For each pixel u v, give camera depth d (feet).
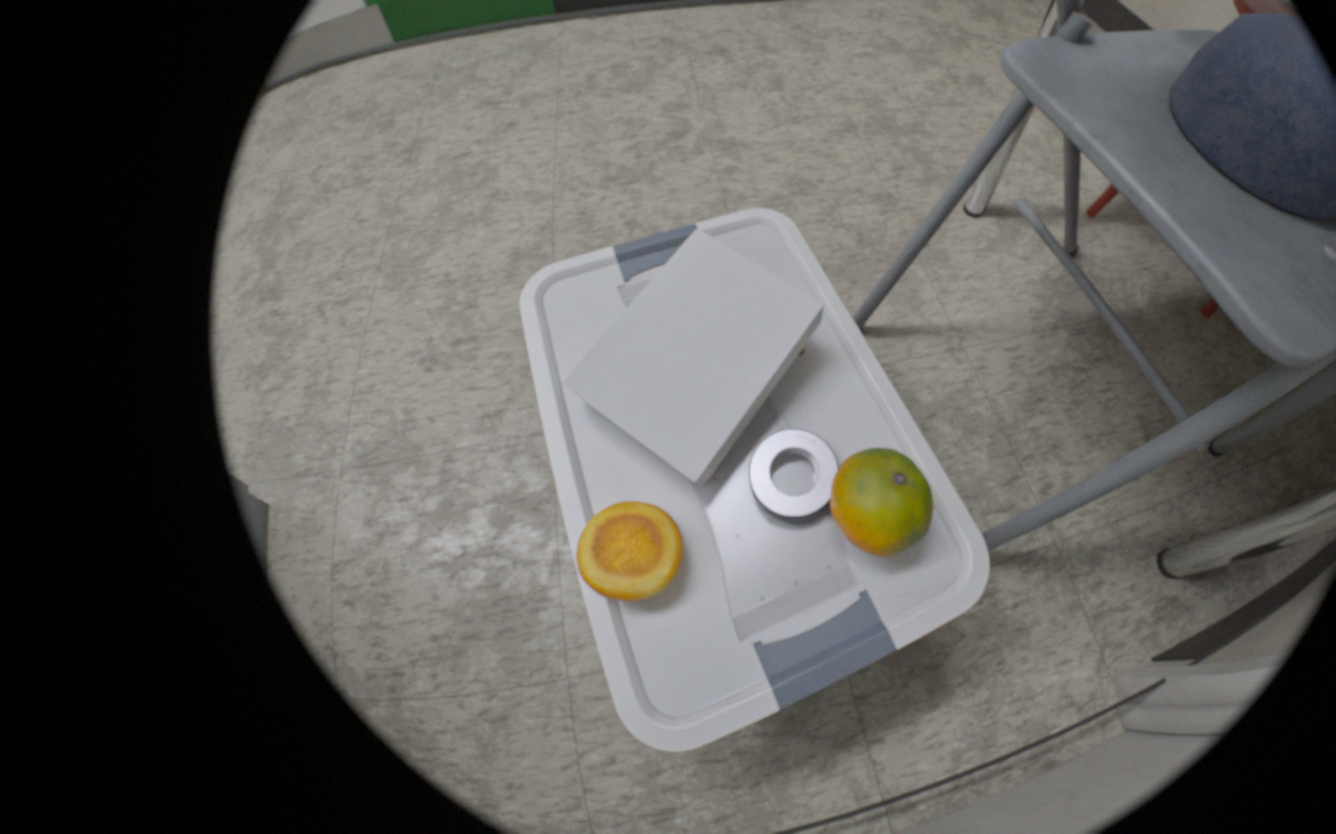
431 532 1.935
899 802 1.558
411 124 3.321
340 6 3.286
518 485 2.074
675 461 1.266
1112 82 1.332
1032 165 3.435
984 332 2.649
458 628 1.755
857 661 1.142
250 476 1.939
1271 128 1.009
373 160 3.106
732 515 1.343
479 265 2.681
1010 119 1.656
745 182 3.149
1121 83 1.335
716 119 3.476
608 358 1.372
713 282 1.460
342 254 2.668
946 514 1.346
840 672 1.128
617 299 1.674
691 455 1.271
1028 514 1.715
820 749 1.645
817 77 3.838
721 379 1.347
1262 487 2.251
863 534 1.160
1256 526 1.568
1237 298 0.934
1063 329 2.693
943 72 4.010
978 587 1.247
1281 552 2.071
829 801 1.553
